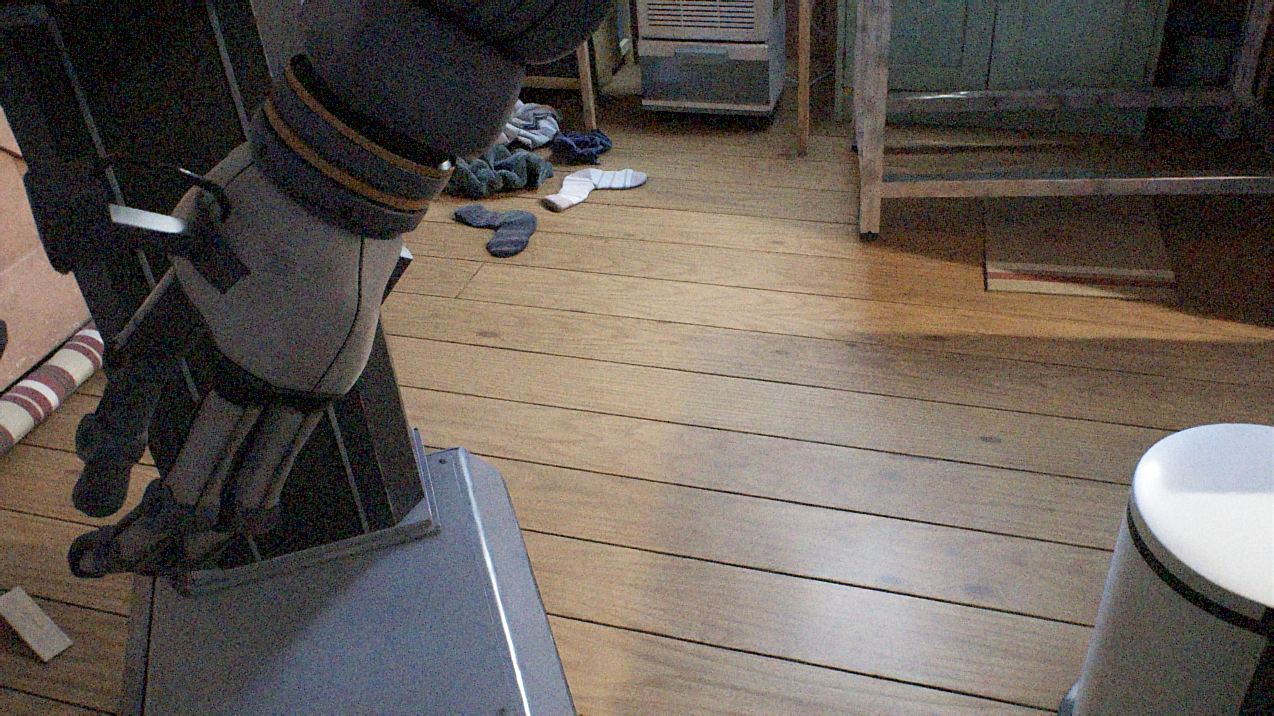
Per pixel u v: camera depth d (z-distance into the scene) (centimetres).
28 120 96.6
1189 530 101.0
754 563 160.4
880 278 222.0
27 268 209.8
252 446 36.6
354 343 34.1
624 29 323.9
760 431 185.0
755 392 193.9
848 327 208.5
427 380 203.8
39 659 154.9
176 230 32.6
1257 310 203.8
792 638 148.7
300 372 33.6
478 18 31.6
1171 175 220.0
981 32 262.8
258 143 32.8
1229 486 104.9
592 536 167.3
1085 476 170.6
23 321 210.3
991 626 148.0
